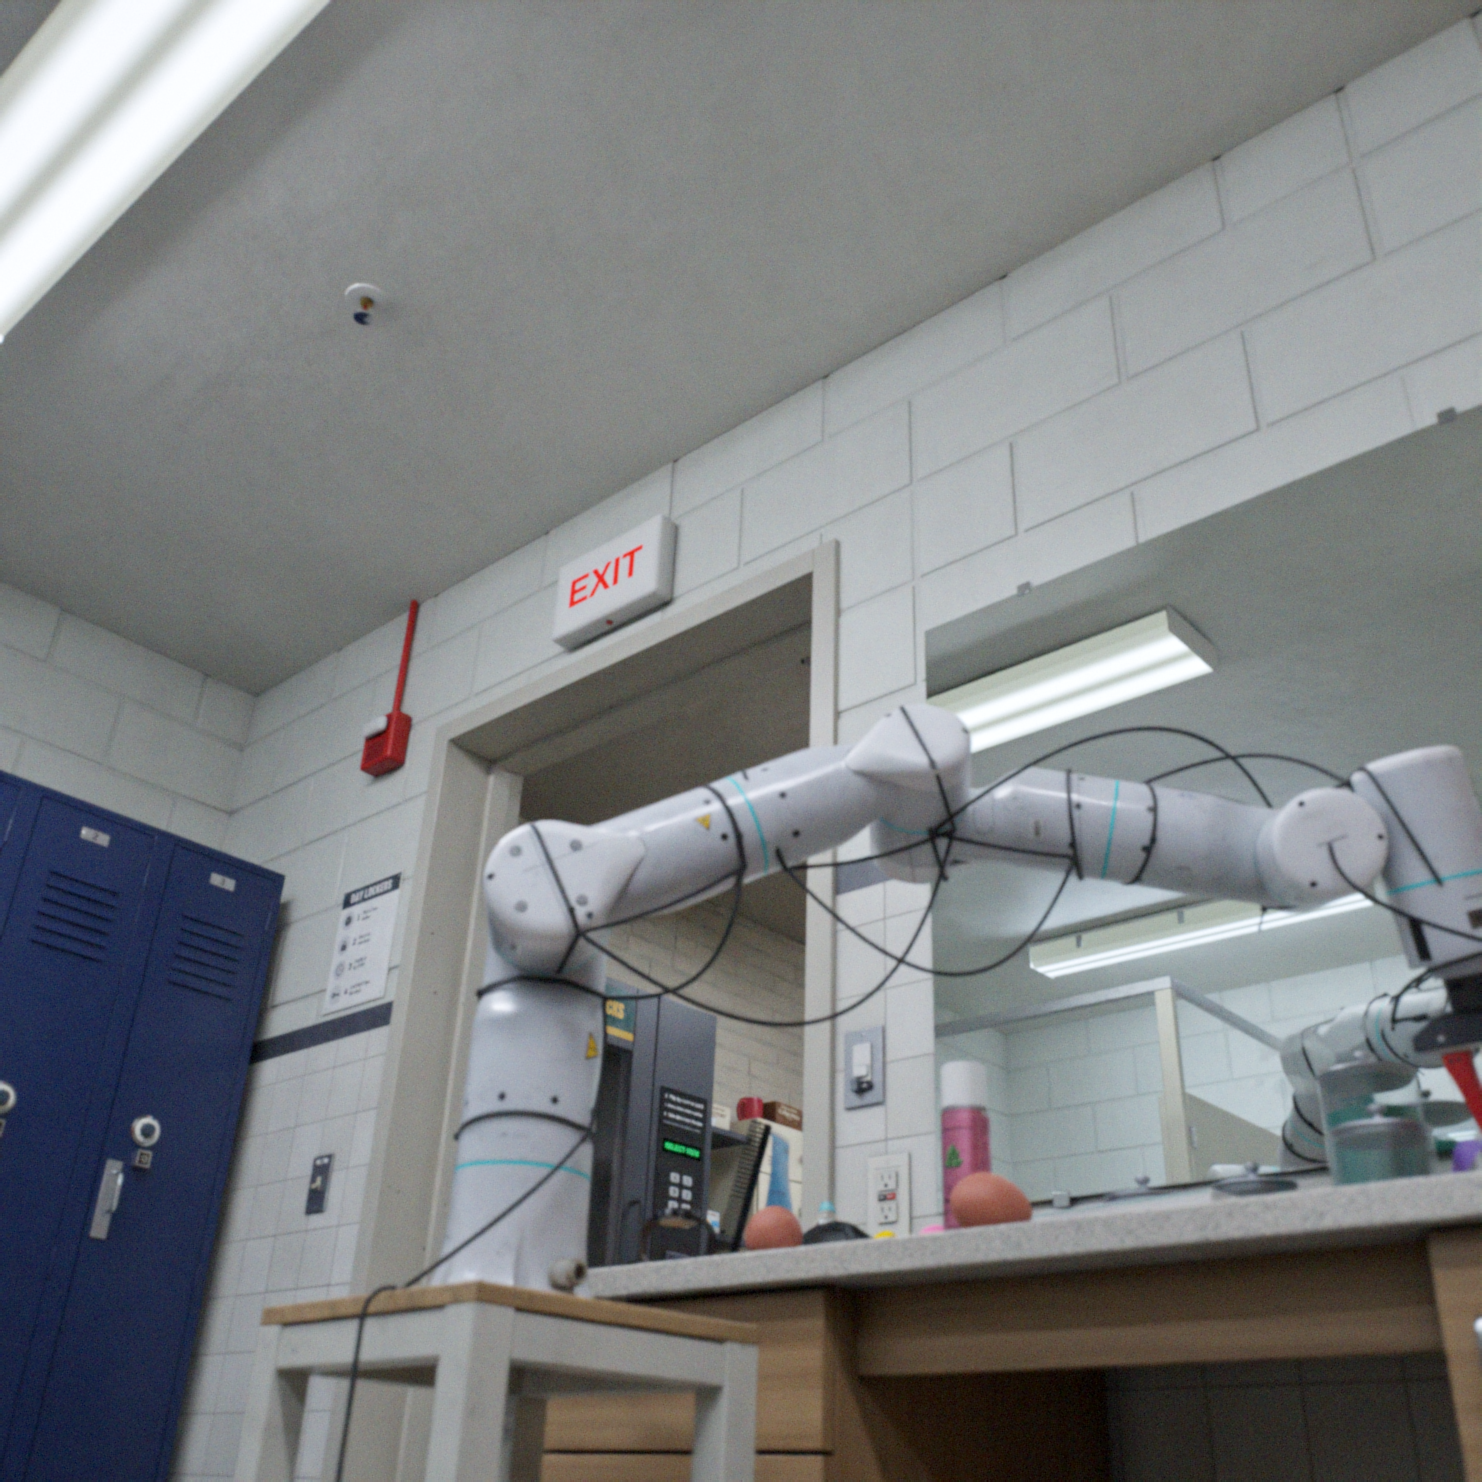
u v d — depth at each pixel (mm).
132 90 2244
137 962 3116
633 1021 3698
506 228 2569
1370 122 2188
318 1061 3150
